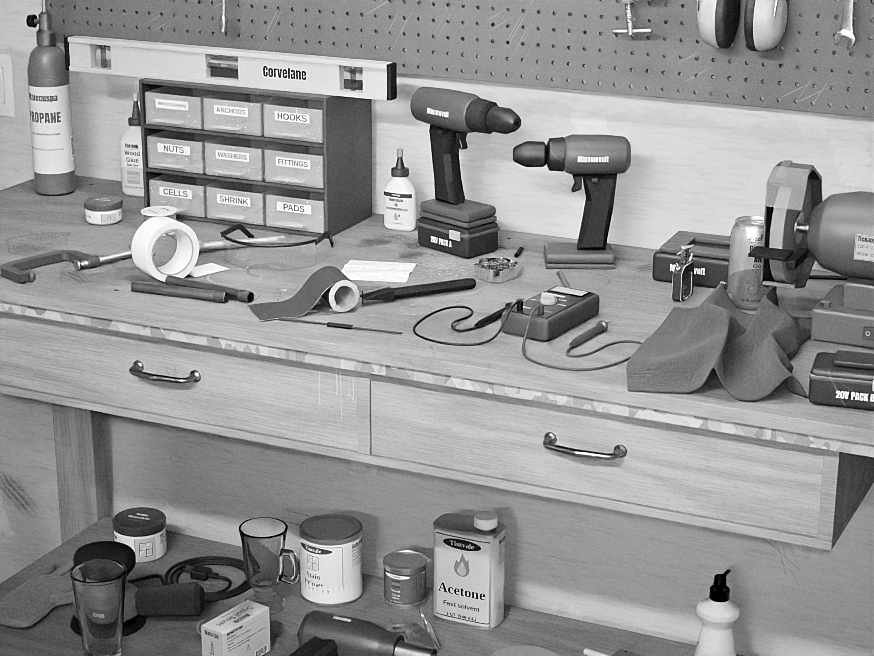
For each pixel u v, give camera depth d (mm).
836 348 2415
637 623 3072
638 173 2841
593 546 3066
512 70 2854
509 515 3120
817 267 2760
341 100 2881
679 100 2778
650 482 2335
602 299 2612
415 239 2905
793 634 2953
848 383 2191
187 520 3427
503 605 3044
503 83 2895
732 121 2752
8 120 3339
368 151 2990
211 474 3371
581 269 2753
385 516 3231
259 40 3033
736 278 2558
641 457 2330
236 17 3040
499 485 2427
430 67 2913
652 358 2353
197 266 2754
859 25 2603
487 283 2683
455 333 2467
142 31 3127
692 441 2293
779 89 2680
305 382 2520
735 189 2780
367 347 2412
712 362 2249
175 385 2618
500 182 2947
